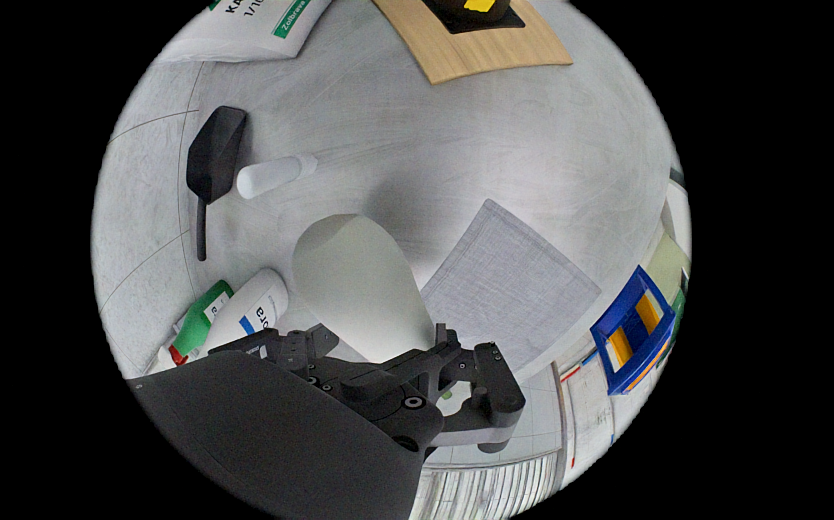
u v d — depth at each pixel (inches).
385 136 6.97
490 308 9.01
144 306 7.28
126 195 4.09
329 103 6.73
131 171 3.94
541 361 10.10
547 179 6.21
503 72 4.91
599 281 7.07
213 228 11.09
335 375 2.98
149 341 7.38
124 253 4.76
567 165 5.71
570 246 6.94
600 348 23.07
